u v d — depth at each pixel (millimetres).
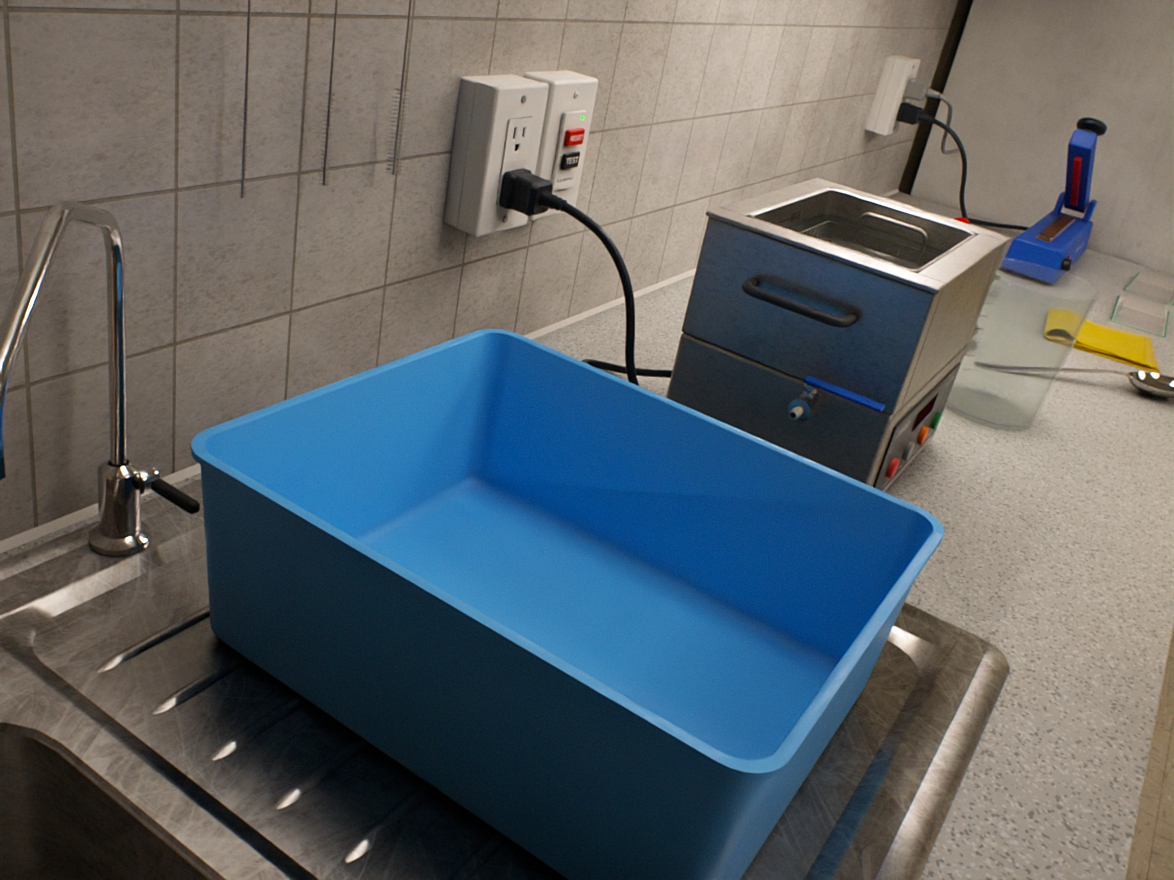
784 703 628
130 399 663
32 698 524
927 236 926
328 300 784
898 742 613
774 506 667
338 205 754
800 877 520
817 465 648
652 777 432
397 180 798
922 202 2009
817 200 935
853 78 1588
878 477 809
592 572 712
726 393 839
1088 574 836
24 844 532
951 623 738
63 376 615
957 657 698
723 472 680
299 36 666
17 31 517
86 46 550
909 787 581
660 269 1264
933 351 810
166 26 584
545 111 880
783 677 649
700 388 851
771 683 642
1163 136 1807
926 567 800
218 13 609
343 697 537
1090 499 961
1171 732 2191
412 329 887
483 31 816
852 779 587
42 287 410
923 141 2119
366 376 645
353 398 639
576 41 928
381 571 479
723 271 810
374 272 817
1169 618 798
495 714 475
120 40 564
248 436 574
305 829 492
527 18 856
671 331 1149
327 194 741
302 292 758
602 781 450
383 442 680
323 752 535
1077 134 1576
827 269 764
